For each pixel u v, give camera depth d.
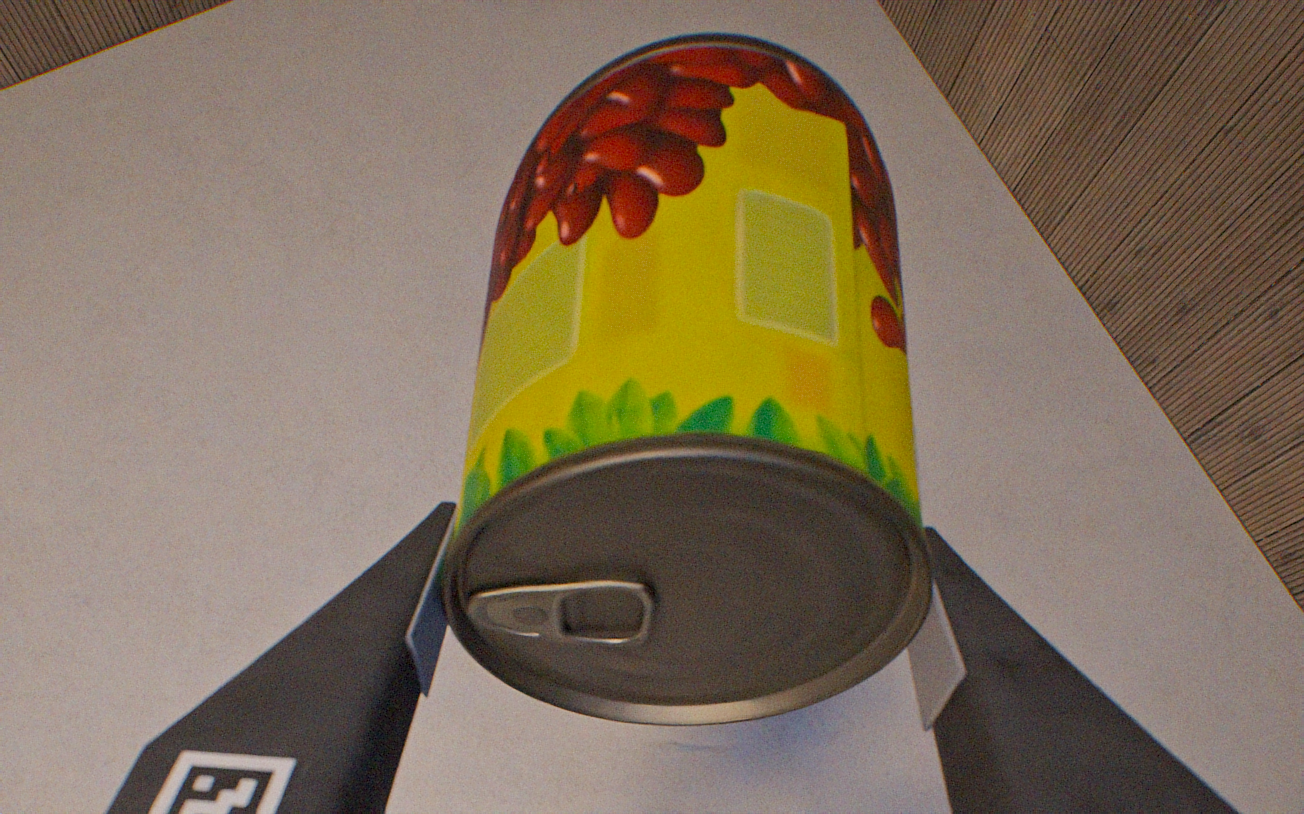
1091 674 0.522
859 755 0.502
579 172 0.126
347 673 0.118
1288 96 0.414
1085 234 0.540
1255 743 0.525
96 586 0.479
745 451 0.099
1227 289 0.483
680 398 0.103
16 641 0.470
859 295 0.118
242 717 0.112
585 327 0.113
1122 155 0.496
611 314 0.111
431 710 0.484
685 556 0.130
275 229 0.521
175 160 0.522
